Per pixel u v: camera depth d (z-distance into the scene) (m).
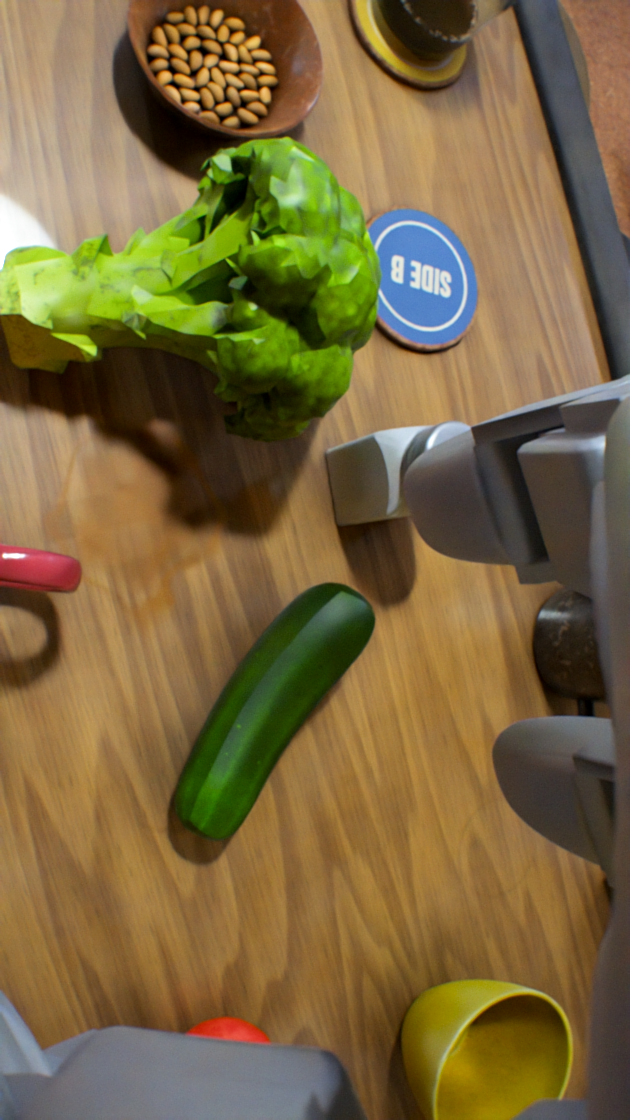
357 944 0.459
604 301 0.572
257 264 0.305
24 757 0.380
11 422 0.386
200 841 0.419
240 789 0.387
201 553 0.428
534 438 0.122
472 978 0.495
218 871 0.422
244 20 0.444
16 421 0.387
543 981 0.523
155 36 0.418
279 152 0.308
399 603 0.484
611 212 0.578
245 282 0.319
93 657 0.399
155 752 0.411
